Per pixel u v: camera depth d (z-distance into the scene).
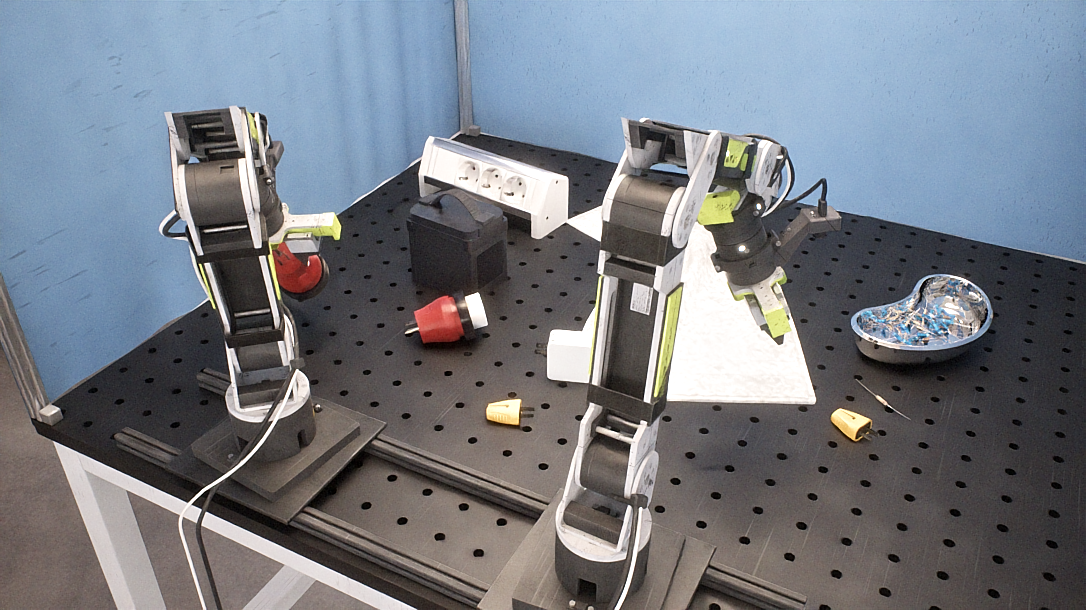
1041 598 0.957
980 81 1.468
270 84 1.432
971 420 1.193
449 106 1.921
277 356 1.038
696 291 1.426
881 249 1.564
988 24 1.423
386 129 1.739
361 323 1.376
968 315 1.383
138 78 1.210
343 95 1.601
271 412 1.025
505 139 1.950
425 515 1.053
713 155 0.786
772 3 1.562
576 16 1.744
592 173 1.812
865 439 1.162
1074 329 1.366
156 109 1.250
